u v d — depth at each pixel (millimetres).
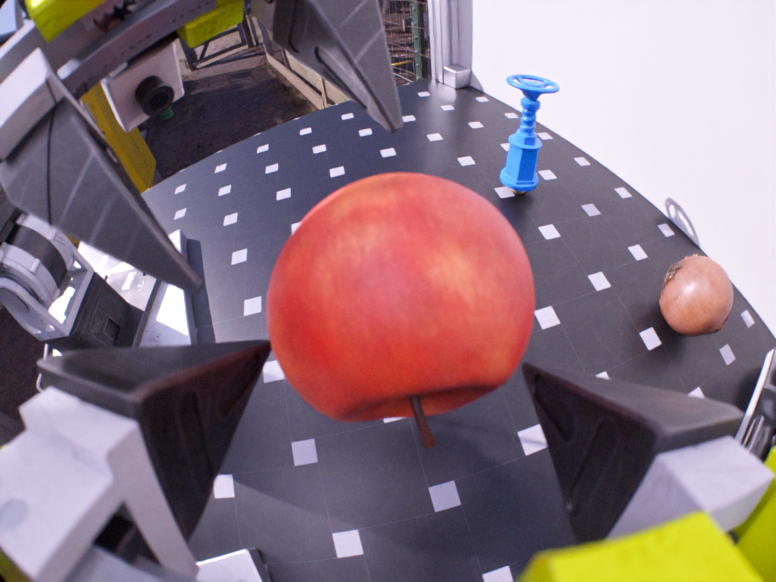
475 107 504
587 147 405
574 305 277
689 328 212
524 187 342
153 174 1927
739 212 228
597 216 338
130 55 65
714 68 178
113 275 327
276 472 221
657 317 258
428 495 205
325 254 66
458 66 546
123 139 1506
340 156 444
